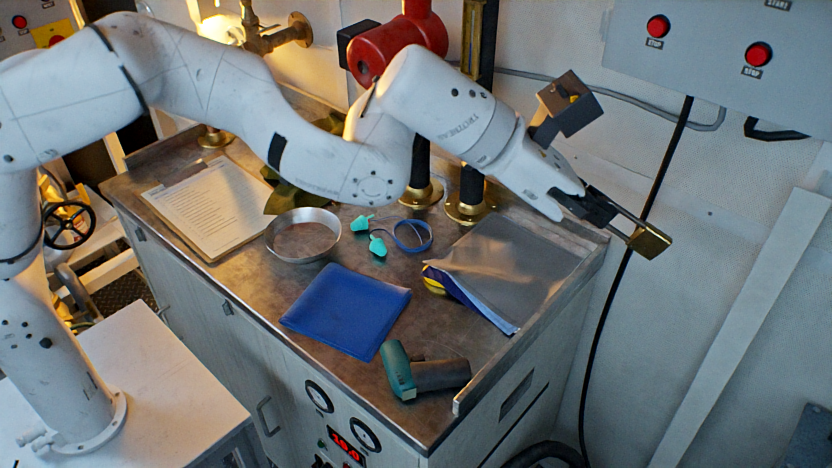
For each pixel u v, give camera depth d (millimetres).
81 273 2356
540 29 993
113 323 1057
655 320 1153
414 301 1046
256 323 1091
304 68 1506
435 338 983
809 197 766
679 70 728
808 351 962
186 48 553
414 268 1108
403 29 987
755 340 1021
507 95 1114
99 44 484
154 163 1379
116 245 2290
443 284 1050
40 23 1265
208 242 1161
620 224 1091
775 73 655
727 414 1151
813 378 981
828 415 952
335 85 1455
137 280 2323
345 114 1444
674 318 1119
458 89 573
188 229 1191
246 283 1083
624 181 1034
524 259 1105
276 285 1078
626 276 1146
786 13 618
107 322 1059
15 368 740
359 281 1068
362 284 1064
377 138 577
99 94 492
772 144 835
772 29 635
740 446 1171
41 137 508
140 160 1364
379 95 583
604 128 1009
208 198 1267
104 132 517
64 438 859
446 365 901
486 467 1173
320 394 1034
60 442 857
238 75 563
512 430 1207
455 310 1029
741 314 928
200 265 1119
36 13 1251
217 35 1710
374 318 1008
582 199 650
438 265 1080
